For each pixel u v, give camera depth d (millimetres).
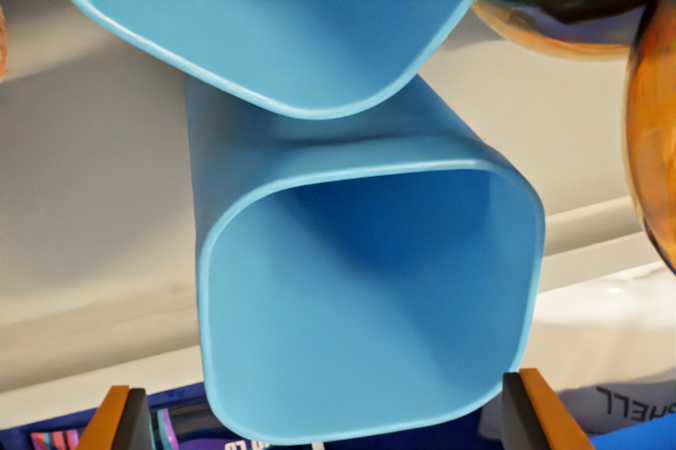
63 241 294
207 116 218
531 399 118
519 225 203
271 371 225
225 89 165
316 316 240
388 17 180
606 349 1353
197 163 211
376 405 220
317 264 253
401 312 240
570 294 1325
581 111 307
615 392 1395
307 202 271
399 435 1494
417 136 189
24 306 303
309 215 267
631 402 1414
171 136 282
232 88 165
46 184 282
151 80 272
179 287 311
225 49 172
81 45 262
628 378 1379
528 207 195
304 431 214
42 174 280
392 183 263
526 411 116
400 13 177
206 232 181
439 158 182
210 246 181
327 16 190
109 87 270
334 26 187
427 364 228
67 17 257
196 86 239
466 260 231
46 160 278
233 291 237
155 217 296
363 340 235
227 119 207
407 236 252
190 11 175
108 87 270
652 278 1317
